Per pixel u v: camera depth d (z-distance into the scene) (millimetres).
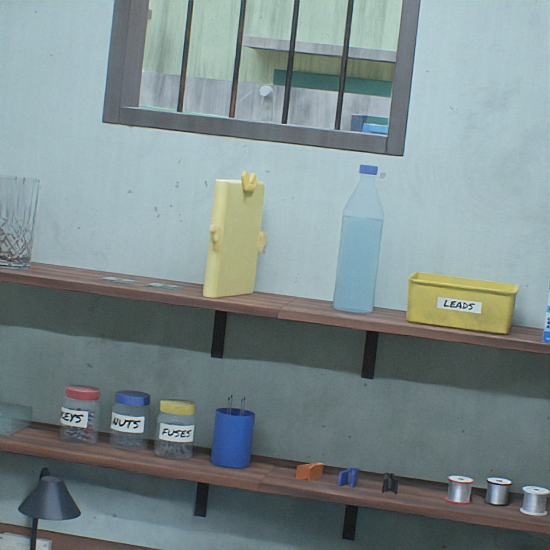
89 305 3197
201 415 3172
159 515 3207
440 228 3052
